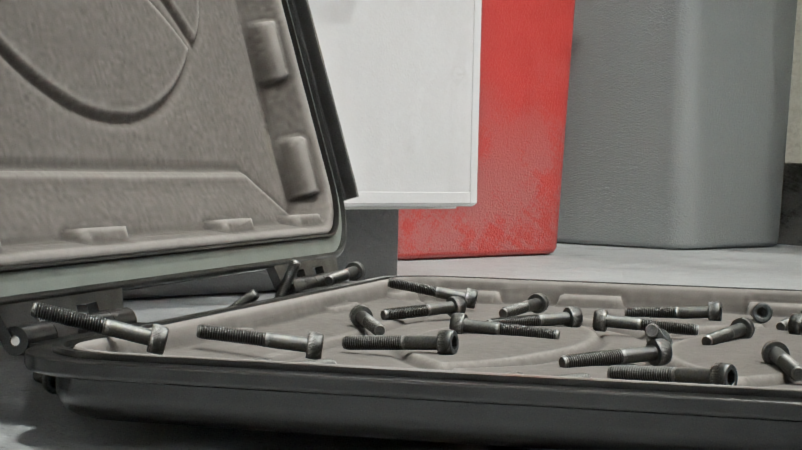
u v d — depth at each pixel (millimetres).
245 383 454
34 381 627
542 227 1624
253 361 462
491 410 446
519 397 435
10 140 593
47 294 543
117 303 590
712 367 497
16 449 480
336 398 456
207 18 810
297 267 745
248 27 853
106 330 515
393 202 1077
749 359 577
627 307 814
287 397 460
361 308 672
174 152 729
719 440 432
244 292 1067
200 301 1002
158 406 470
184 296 1036
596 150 1862
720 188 1846
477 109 1137
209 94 786
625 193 1841
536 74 1600
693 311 732
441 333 576
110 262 597
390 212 1168
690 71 1794
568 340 633
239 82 829
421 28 1092
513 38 1570
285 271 758
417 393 442
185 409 468
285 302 671
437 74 1106
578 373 497
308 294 715
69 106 646
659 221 1816
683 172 1802
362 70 1052
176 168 728
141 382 462
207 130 771
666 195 1809
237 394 463
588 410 440
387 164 1072
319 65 870
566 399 432
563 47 1629
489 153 1555
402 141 1082
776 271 1456
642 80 1822
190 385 458
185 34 779
